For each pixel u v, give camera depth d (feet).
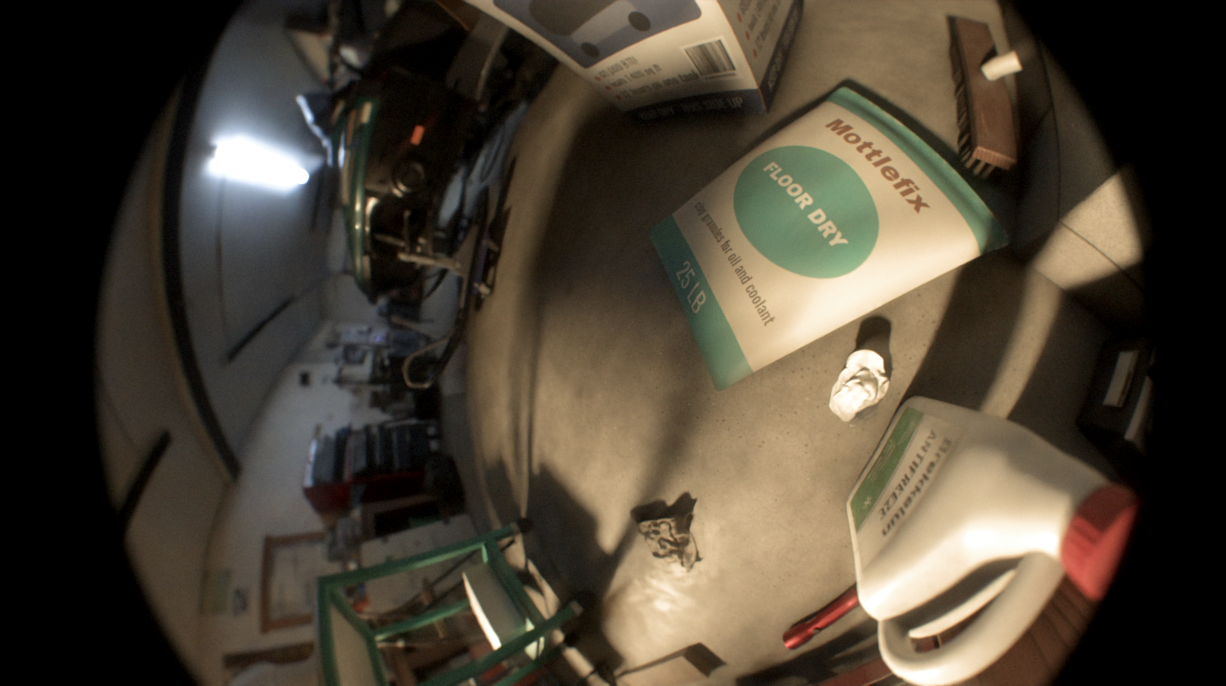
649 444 1.605
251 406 3.853
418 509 5.604
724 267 1.032
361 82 1.042
